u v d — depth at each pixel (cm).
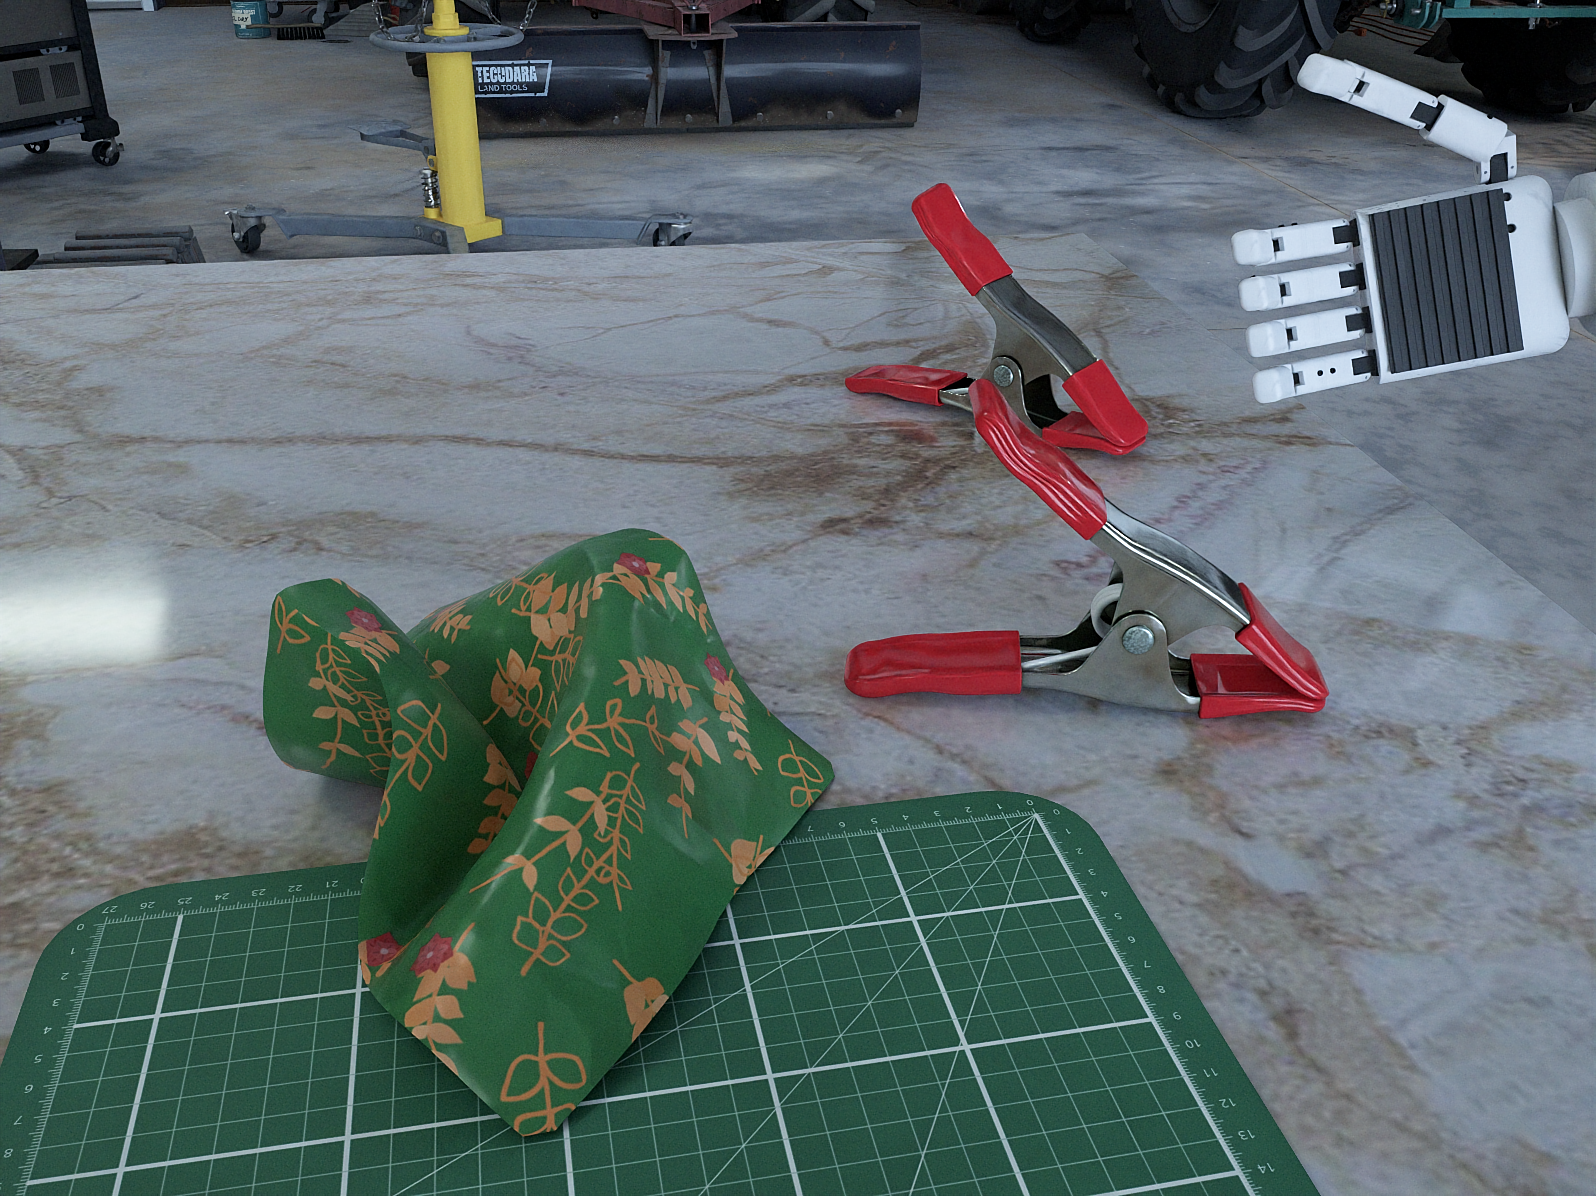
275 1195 33.4
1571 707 52.6
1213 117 518.8
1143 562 49.1
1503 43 546.8
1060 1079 36.7
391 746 44.4
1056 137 498.1
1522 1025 38.8
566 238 377.9
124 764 48.4
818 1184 33.8
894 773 48.6
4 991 39.2
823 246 104.9
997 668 51.6
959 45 680.1
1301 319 67.2
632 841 39.5
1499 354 66.8
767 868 43.8
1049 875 43.7
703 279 97.4
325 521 64.7
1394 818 46.7
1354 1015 39.1
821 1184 33.8
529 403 77.4
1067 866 44.0
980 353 85.2
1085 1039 37.9
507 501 66.7
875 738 50.4
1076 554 62.7
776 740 47.3
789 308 92.2
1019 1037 37.9
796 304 92.9
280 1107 35.6
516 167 448.6
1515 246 66.4
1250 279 64.0
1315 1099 36.5
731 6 495.9
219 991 39.0
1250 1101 36.1
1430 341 67.2
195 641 55.5
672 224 353.2
